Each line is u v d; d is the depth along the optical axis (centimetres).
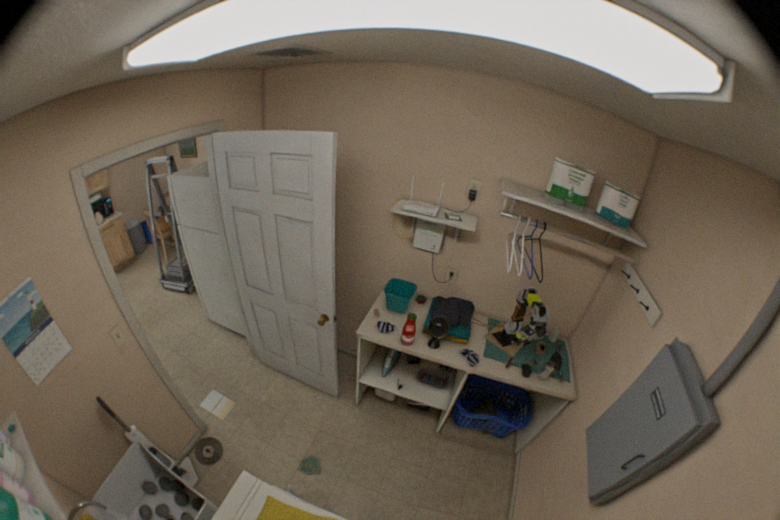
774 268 29.3
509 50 62.9
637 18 13.7
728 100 12.3
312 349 213.5
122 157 87.3
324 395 242.7
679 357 66.0
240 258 185.7
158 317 287.9
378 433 219.7
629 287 122.3
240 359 260.9
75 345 86.6
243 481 100.7
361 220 194.6
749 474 22.8
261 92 154.9
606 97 75.5
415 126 146.0
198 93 111.7
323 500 172.5
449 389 214.2
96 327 98.5
